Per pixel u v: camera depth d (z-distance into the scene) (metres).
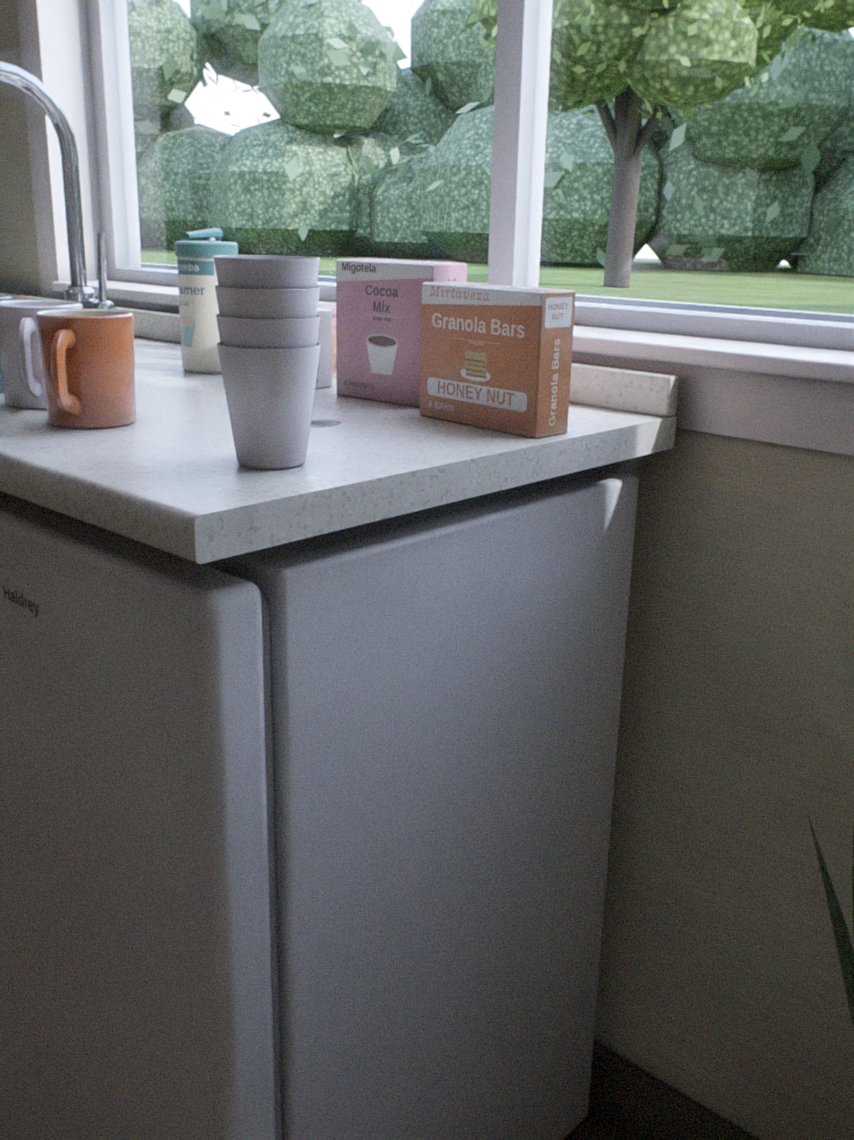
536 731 1.064
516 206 1.296
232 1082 0.858
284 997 0.889
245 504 0.715
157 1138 0.959
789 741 1.106
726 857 1.187
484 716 0.995
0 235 1.984
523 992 1.159
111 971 0.953
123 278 1.886
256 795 0.805
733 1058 1.237
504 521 0.952
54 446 0.878
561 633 1.059
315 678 0.824
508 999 1.139
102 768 0.885
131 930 0.910
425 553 0.885
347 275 1.121
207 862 0.802
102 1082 1.016
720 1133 1.265
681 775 1.205
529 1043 1.193
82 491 0.772
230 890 0.808
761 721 1.123
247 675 0.773
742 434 1.063
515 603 0.992
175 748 0.799
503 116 1.281
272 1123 0.904
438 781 0.966
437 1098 1.080
